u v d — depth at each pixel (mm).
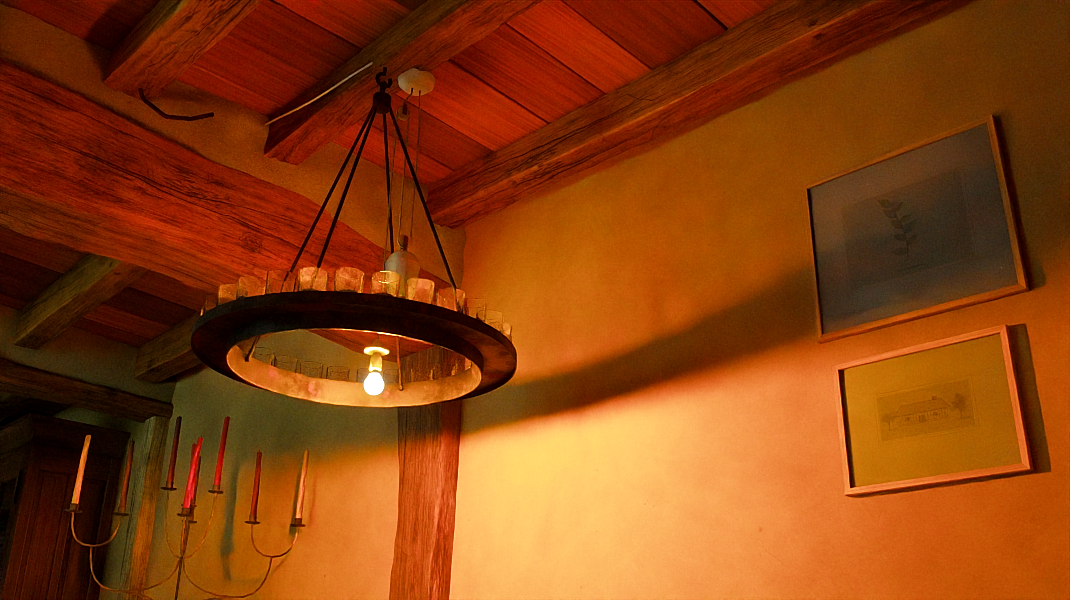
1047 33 1901
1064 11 1887
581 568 2386
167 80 2448
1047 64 1883
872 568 1852
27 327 3898
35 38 2395
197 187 2523
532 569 2505
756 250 2280
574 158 2672
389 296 1799
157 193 2463
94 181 2365
